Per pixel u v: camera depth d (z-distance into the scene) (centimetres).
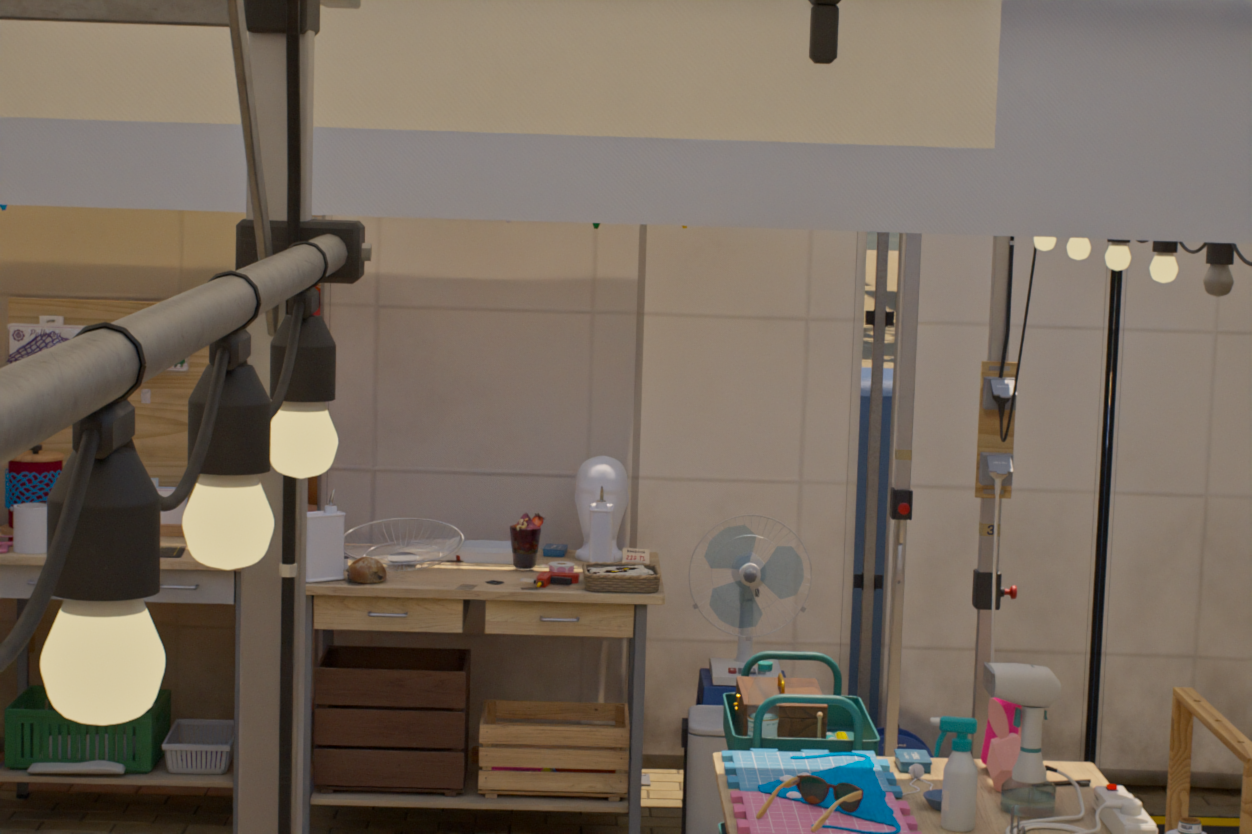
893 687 671.8
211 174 258.9
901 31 211.9
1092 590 735.4
